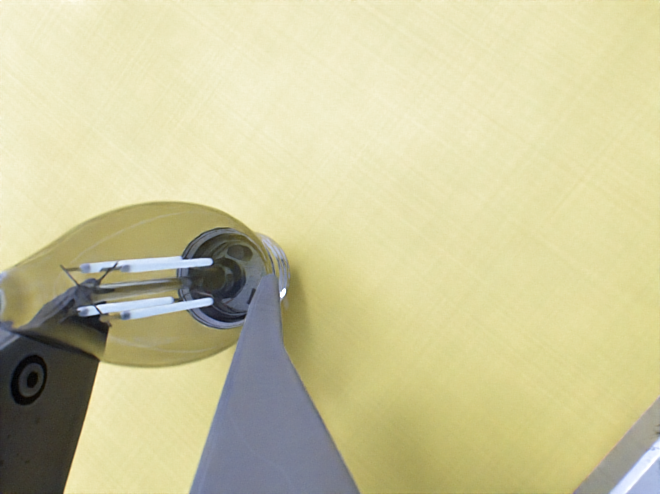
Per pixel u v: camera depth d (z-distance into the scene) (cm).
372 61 14.4
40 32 17.0
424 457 13.7
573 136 13.2
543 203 13.3
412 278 14.0
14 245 16.9
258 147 15.1
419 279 13.9
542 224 13.3
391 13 14.4
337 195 14.5
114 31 16.4
